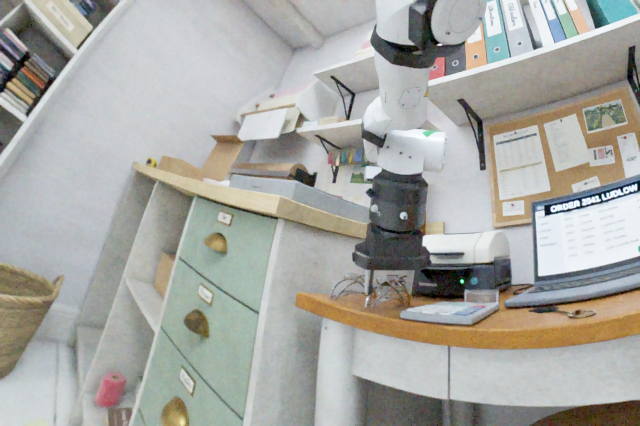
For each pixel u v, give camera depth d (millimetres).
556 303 260
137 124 890
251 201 386
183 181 508
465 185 896
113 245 467
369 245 325
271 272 293
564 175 765
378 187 360
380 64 318
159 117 1026
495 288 433
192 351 168
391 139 392
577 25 826
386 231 338
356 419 136
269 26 2037
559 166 793
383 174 379
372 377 184
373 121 358
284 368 185
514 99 958
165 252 492
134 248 402
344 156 1091
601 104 873
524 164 851
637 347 132
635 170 667
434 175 973
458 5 279
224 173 951
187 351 166
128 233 560
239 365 159
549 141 871
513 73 855
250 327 215
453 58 961
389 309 280
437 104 977
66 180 434
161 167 790
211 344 184
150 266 413
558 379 137
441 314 227
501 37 925
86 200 478
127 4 916
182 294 268
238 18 1779
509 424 246
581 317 176
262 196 387
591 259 410
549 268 435
